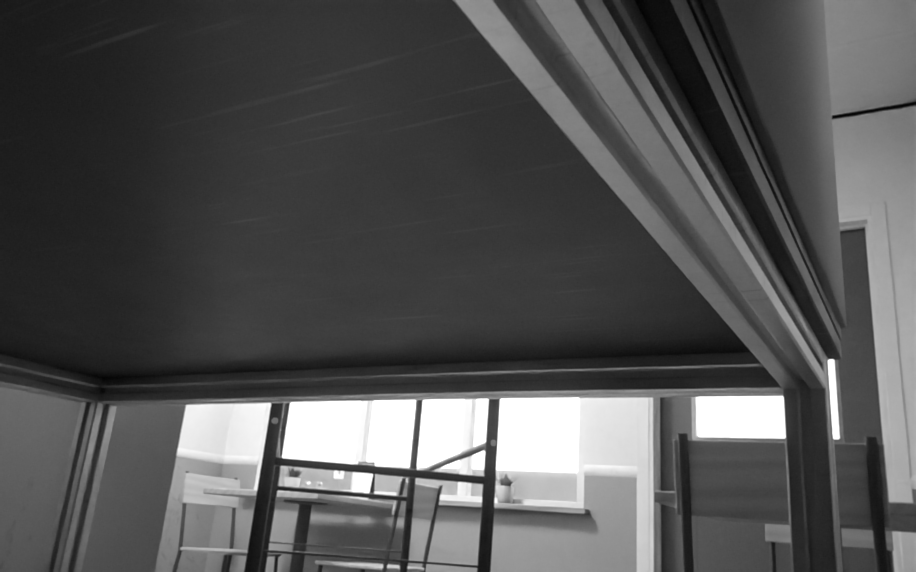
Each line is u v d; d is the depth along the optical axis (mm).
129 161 453
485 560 1735
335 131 398
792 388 713
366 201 479
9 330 911
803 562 671
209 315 775
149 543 1822
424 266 585
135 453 1809
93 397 1164
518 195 453
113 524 1747
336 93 364
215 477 4475
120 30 332
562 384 823
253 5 308
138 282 685
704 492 1651
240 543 4738
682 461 1670
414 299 669
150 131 416
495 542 3978
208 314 772
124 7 317
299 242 557
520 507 3908
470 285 620
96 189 496
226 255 597
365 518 4379
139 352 975
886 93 3624
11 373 1073
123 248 601
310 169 443
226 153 433
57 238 591
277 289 672
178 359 999
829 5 3094
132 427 1808
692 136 350
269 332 824
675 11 294
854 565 3291
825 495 678
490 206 471
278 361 965
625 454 3799
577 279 586
